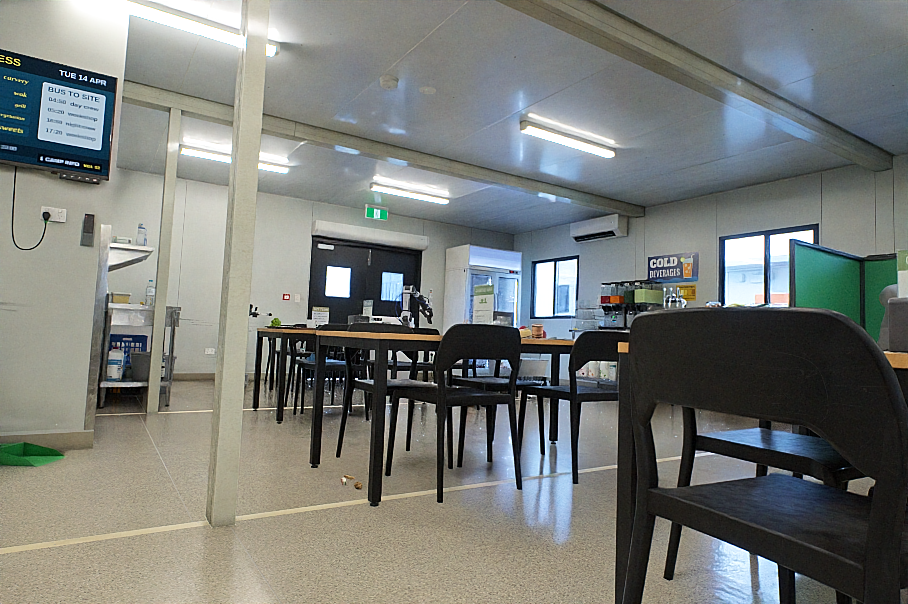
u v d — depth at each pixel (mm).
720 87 3948
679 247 7518
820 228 6060
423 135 5508
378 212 8651
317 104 4857
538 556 1889
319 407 3007
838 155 5223
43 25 3178
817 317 749
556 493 2674
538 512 2369
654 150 5672
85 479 2593
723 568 1849
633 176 6588
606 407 6278
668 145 5514
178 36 3806
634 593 1067
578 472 3111
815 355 755
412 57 3967
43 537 1883
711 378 889
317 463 2989
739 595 1653
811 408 763
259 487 2576
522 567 1793
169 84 4573
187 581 1601
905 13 3224
